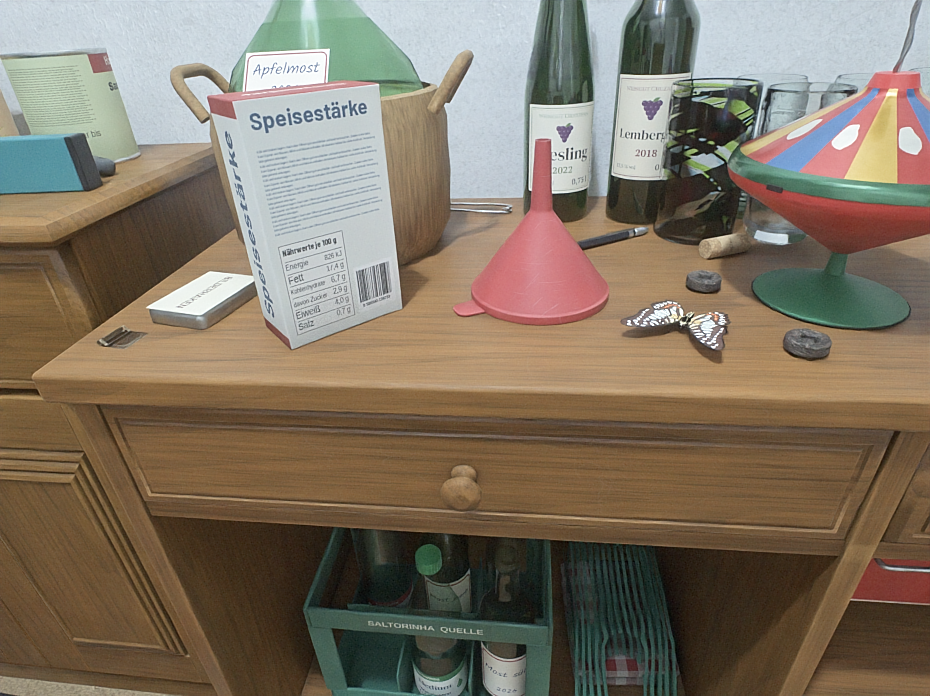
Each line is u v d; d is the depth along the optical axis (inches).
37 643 32.83
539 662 25.94
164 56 27.48
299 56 17.16
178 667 32.33
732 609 24.22
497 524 17.10
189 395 15.01
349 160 14.74
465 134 27.75
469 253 21.77
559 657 33.11
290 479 16.68
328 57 17.03
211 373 14.96
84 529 25.94
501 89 26.51
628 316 16.64
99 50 23.47
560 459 15.07
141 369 15.32
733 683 23.94
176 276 21.16
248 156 13.10
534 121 22.69
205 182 27.42
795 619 18.64
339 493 16.75
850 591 16.62
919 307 16.27
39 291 19.67
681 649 31.78
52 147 19.80
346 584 38.18
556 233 16.64
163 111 28.87
